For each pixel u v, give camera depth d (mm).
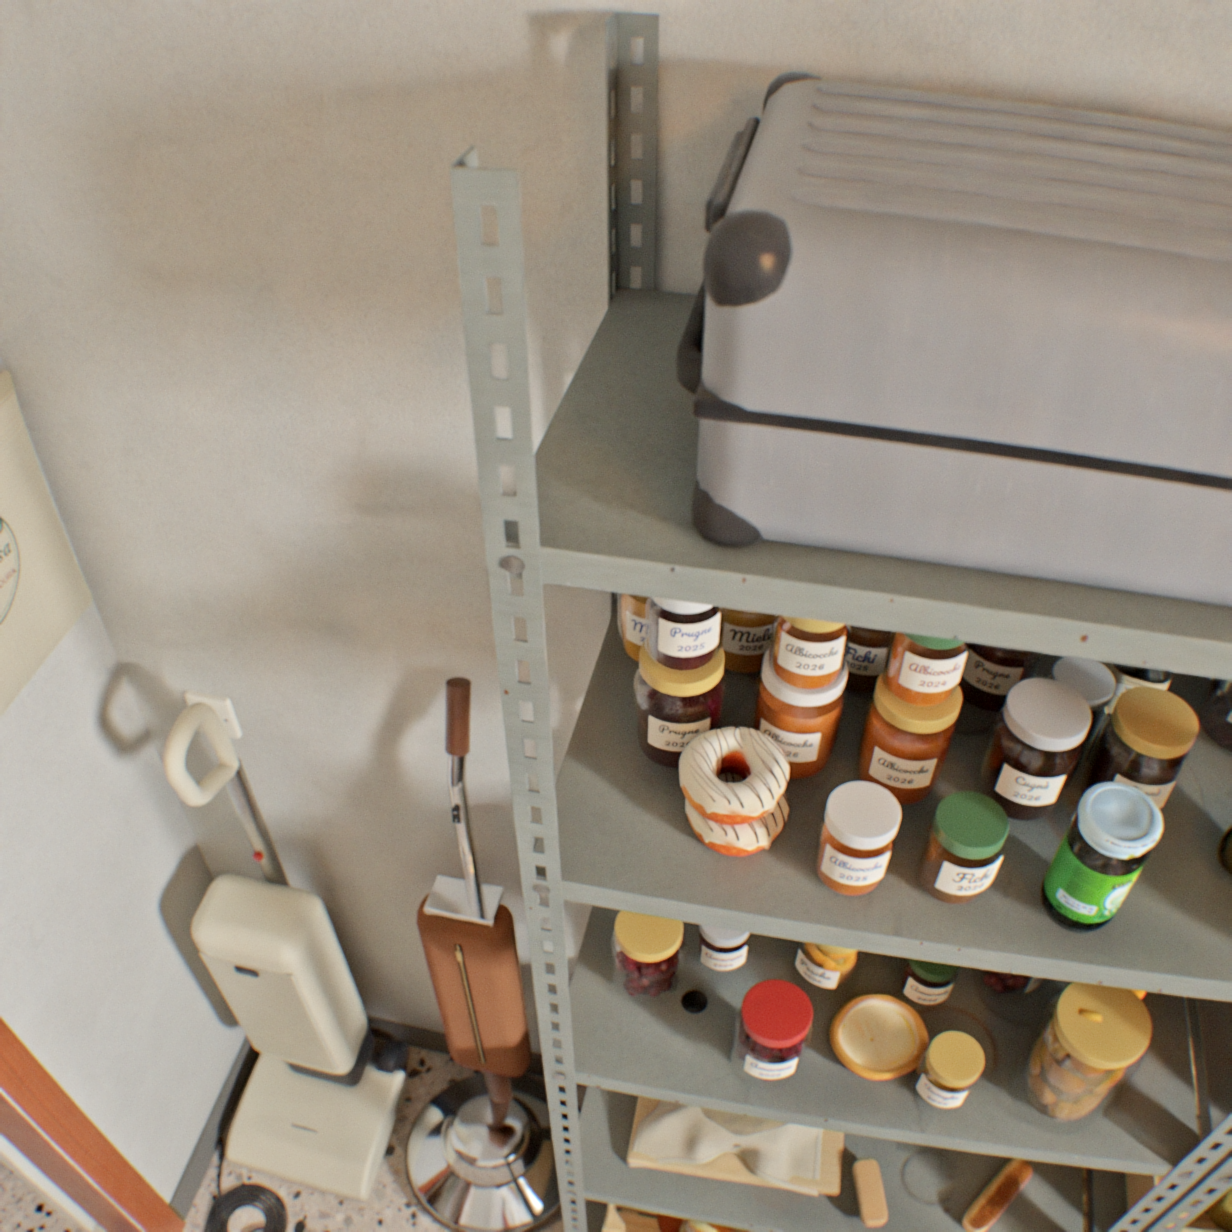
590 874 932
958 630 652
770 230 538
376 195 965
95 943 1547
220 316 1091
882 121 676
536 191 932
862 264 535
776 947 1300
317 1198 1923
